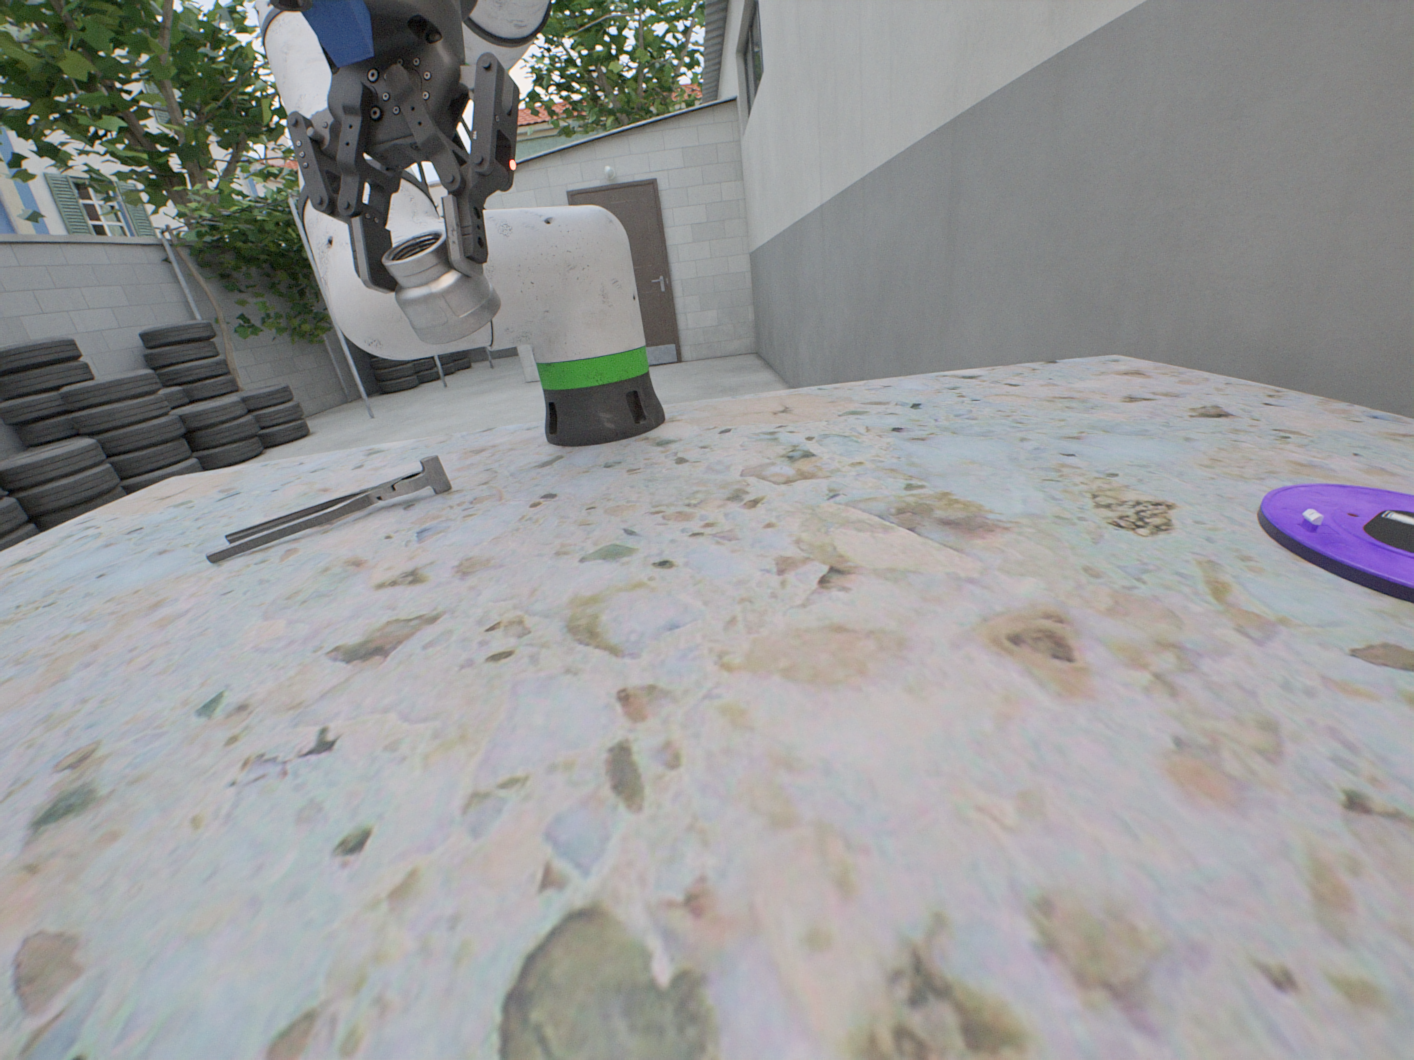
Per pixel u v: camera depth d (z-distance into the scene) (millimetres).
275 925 125
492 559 318
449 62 225
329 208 248
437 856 142
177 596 322
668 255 5672
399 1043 100
